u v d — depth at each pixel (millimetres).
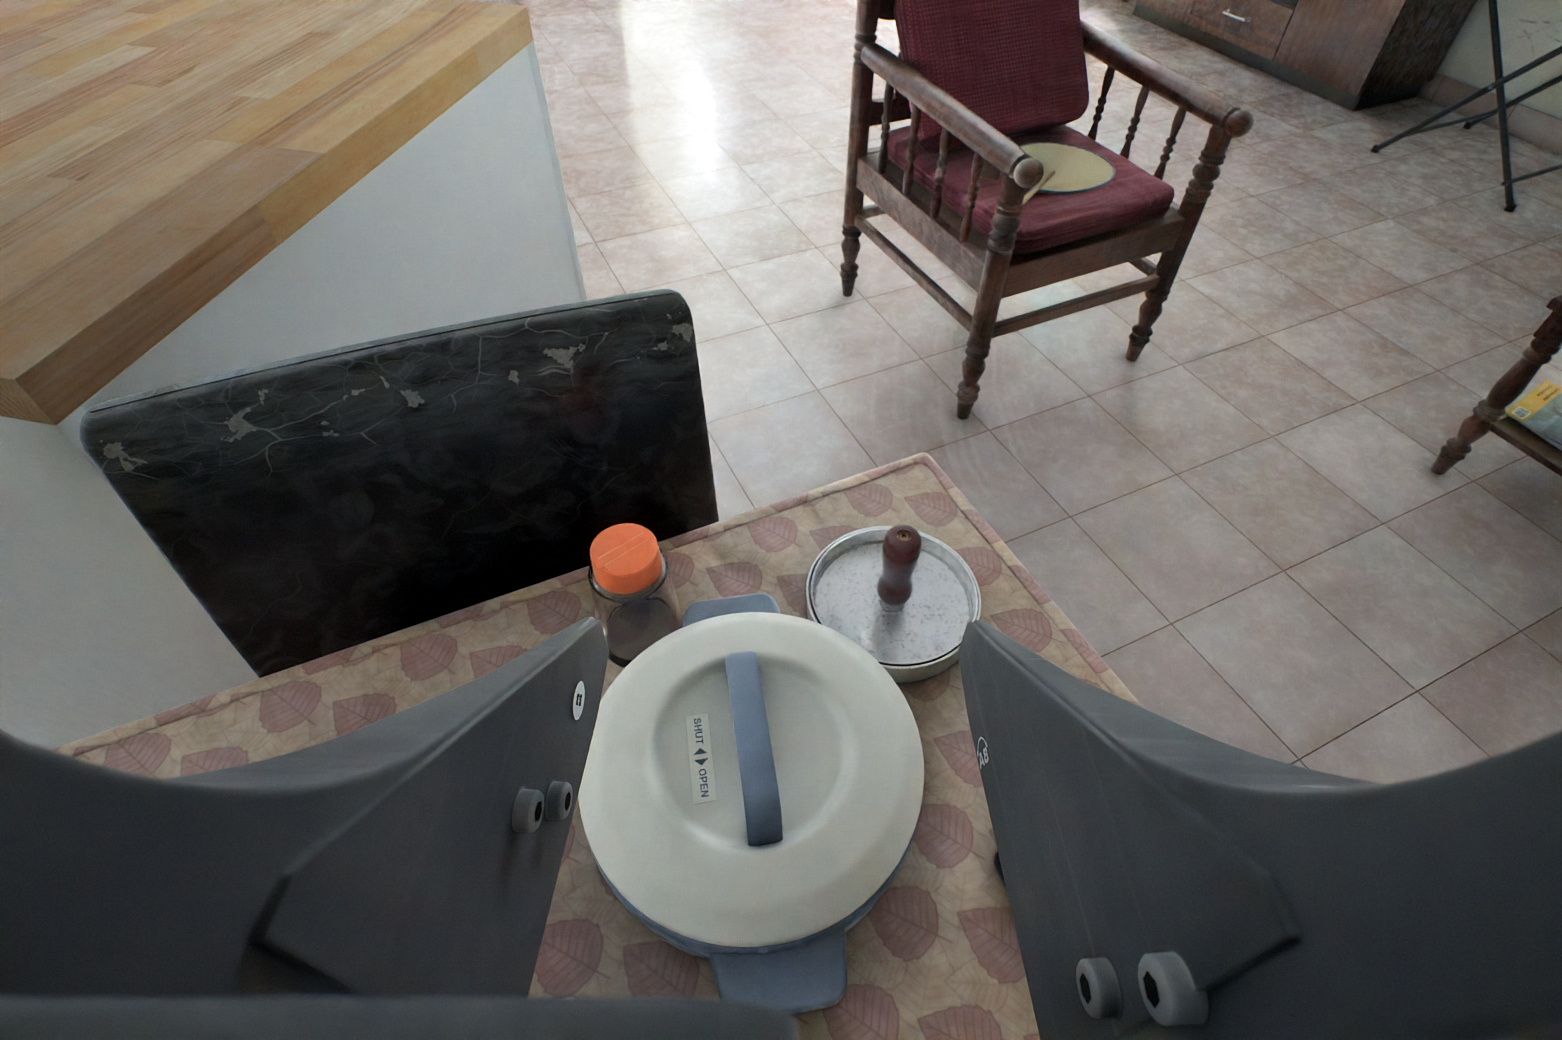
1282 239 2509
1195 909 72
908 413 1917
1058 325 2173
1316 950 58
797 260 2372
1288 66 3319
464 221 932
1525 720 1397
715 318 2165
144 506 511
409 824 79
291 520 556
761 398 1944
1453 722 1392
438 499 591
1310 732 1375
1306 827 58
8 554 679
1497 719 1398
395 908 77
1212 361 2077
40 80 806
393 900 76
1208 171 1689
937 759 531
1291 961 60
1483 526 1704
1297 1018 60
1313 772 76
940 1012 434
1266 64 3456
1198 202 1738
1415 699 1421
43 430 529
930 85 1615
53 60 842
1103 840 91
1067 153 1818
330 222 728
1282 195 2708
